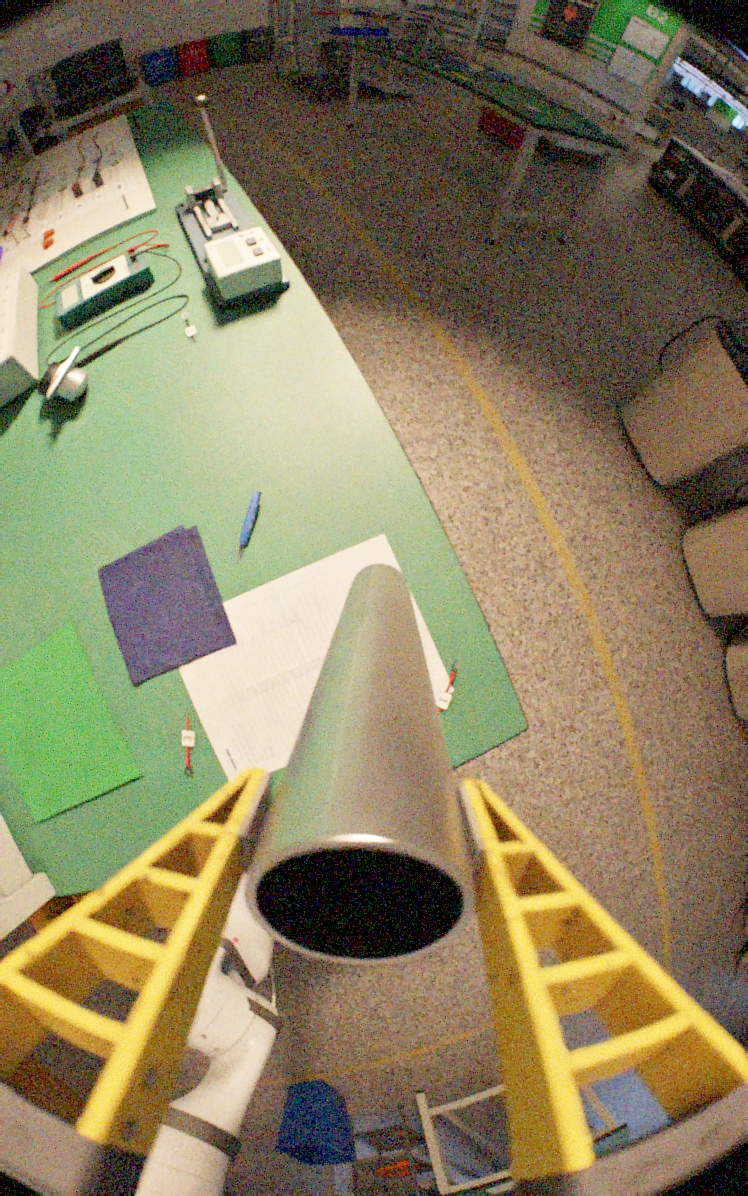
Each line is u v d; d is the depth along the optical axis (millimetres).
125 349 558
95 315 565
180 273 575
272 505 540
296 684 517
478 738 520
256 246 509
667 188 1746
